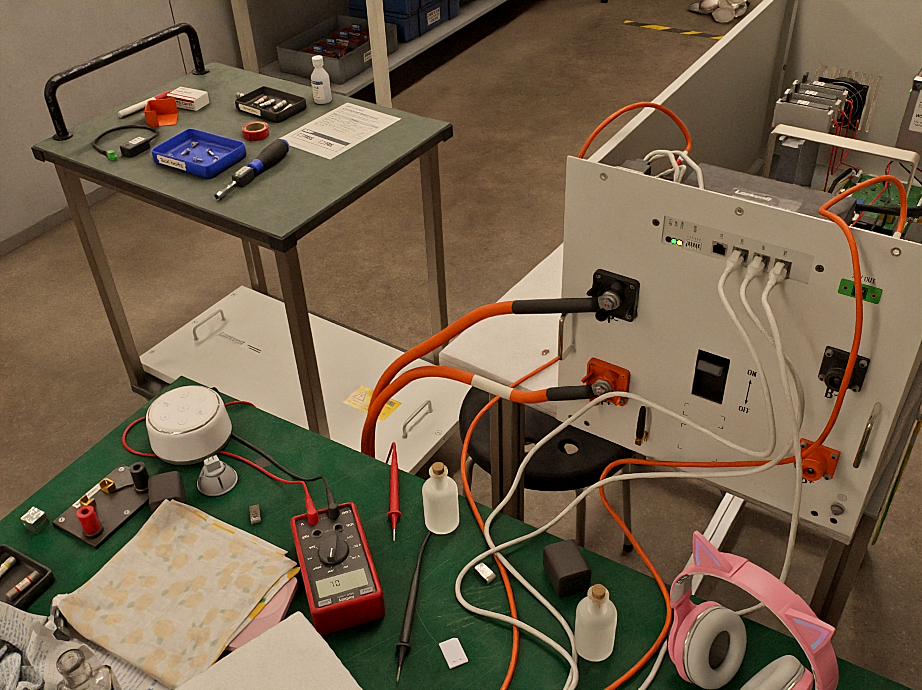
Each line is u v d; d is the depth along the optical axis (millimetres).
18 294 2802
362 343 2264
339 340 2277
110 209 3190
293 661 840
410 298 2703
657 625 949
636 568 1915
